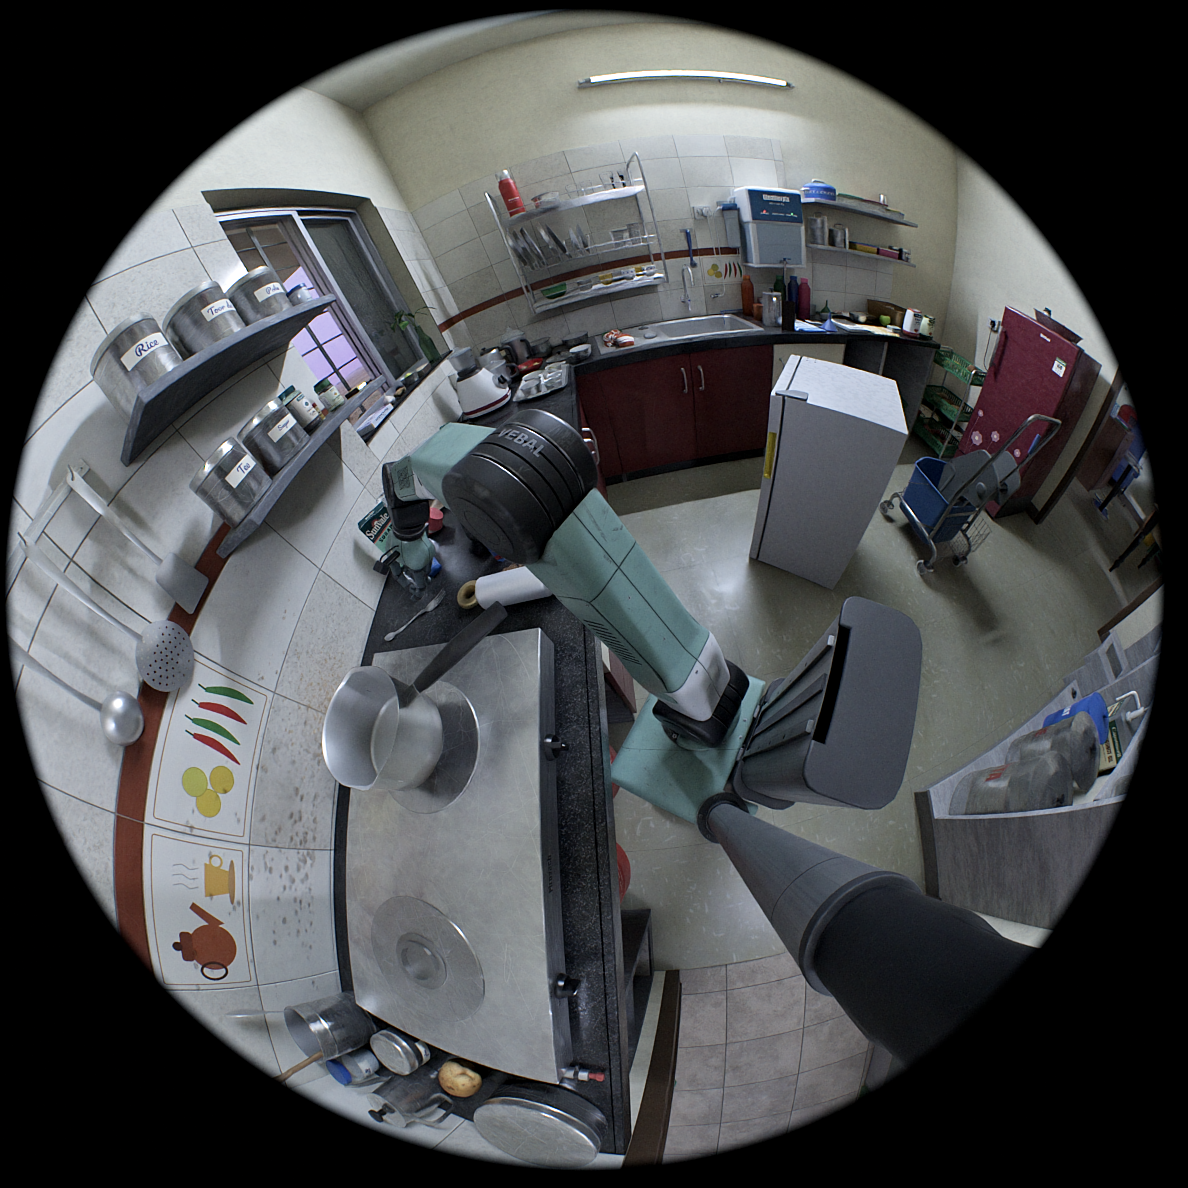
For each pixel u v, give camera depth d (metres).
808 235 0.933
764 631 1.270
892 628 0.212
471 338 1.601
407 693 0.341
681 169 0.749
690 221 1.023
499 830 0.333
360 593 0.713
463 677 0.474
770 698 0.465
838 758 0.179
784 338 1.166
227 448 0.271
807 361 0.895
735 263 1.207
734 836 0.220
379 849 0.339
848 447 0.749
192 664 0.267
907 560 1.180
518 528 0.208
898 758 0.158
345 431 0.691
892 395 0.677
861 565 1.265
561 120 0.512
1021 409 0.550
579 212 1.010
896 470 1.481
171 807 0.154
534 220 1.036
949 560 1.076
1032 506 0.842
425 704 0.380
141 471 0.180
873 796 0.152
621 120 0.511
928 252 0.637
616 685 0.854
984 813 0.354
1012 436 0.402
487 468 0.200
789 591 1.328
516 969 0.218
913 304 1.038
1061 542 0.671
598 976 0.243
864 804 0.152
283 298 0.302
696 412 1.601
